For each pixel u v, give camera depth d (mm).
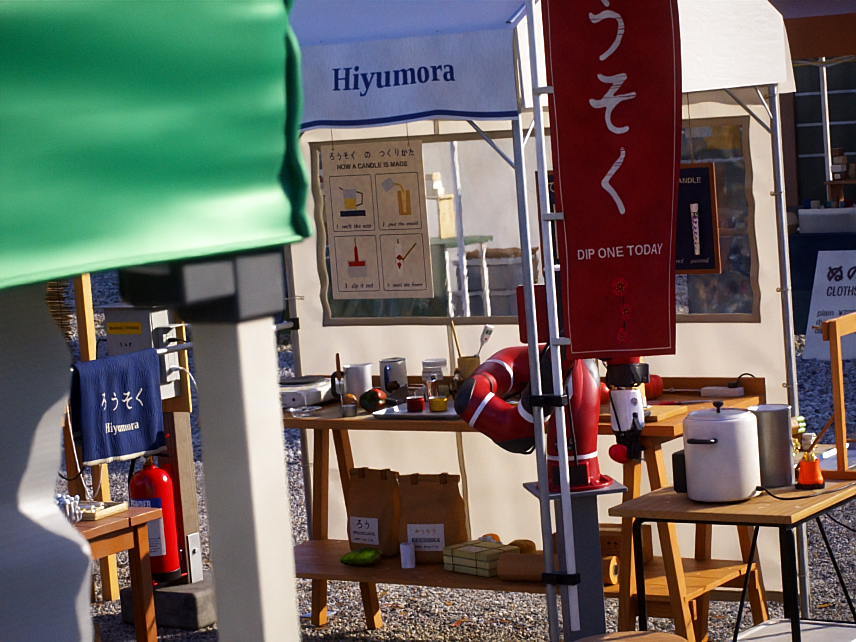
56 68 1102
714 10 6624
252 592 1255
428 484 7448
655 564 7168
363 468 7652
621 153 5673
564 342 5805
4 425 1232
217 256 1219
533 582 7045
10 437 1239
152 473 8090
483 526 7824
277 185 1253
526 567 7021
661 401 7019
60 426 1267
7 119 1079
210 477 1261
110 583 8665
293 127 1255
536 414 5868
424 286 7783
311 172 8002
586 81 5683
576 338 5785
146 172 1168
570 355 5807
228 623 1267
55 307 8624
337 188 7924
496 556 7170
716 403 5951
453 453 7839
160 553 8095
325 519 7968
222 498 1258
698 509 5874
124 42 1137
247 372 1245
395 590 8507
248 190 1236
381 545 7574
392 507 7563
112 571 8673
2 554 1220
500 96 5772
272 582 1261
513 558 7054
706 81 6571
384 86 5942
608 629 7651
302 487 10853
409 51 5909
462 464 7826
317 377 7679
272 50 1236
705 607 7211
